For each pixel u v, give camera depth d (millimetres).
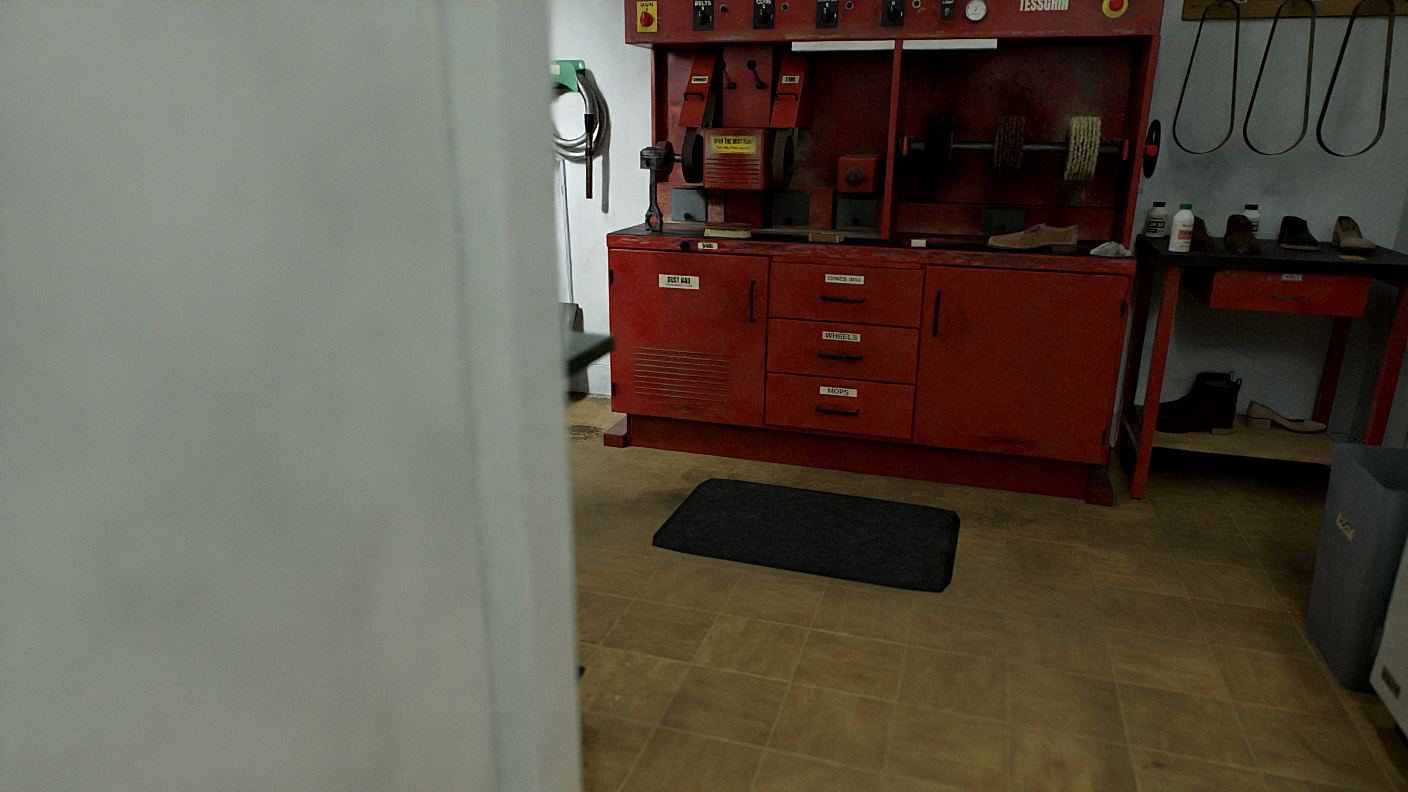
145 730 517
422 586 774
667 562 2625
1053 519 2934
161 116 488
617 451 3497
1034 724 1934
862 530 2831
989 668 2131
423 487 761
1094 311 2846
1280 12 3002
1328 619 2161
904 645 2222
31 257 429
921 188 3421
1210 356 3378
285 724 627
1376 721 1954
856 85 3386
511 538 857
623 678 2080
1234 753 1851
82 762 480
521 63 762
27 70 419
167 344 506
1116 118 3162
